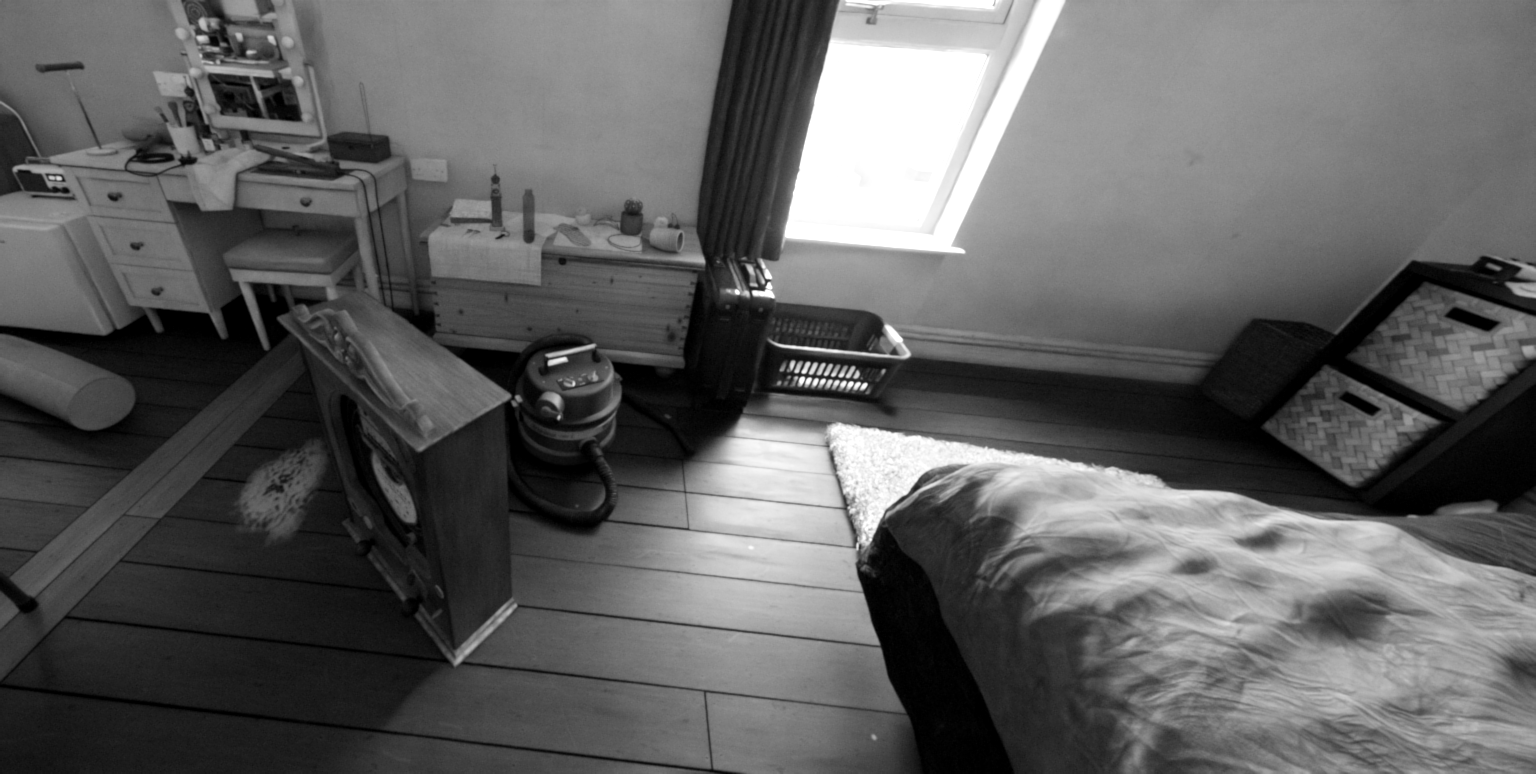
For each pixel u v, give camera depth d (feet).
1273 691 1.836
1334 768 1.654
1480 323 5.693
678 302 6.191
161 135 6.244
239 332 7.143
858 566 4.093
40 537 4.301
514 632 3.900
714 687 3.668
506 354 7.130
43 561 4.123
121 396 5.467
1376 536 2.430
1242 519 2.527
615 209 6.973
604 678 3.672
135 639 3.677
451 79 6.256
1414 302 5.525
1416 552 2.338
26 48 6.436
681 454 5.671
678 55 5.936
